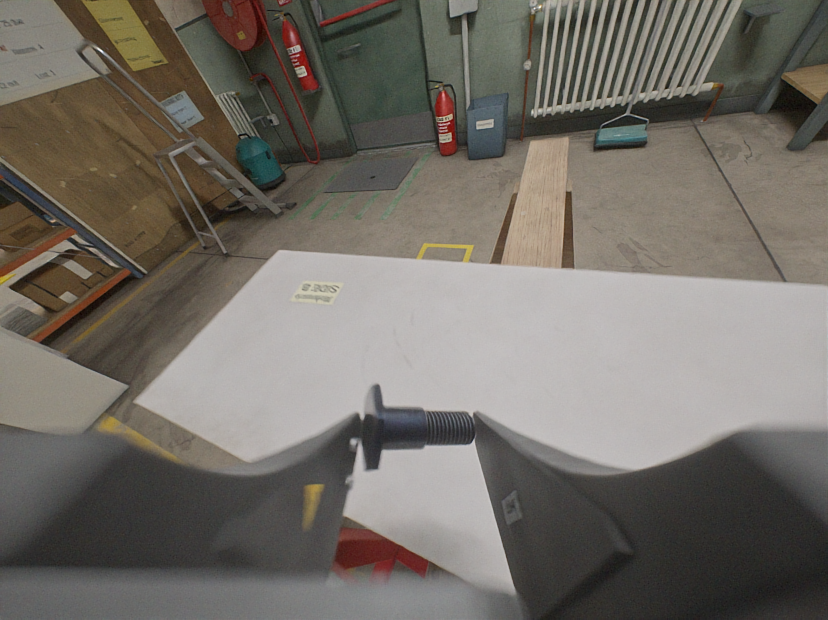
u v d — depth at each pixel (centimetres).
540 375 22.5
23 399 111.2
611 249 125.4
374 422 10.5
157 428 120.4
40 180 170.8
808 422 16.9
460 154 230.8
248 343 33.3
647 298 24.7
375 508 19.3
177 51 222.5
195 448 109.6
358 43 221.7
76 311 192.3
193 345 35.5
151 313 183.1
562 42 168.7
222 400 28.6
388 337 28.8
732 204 125.7
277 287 39.5
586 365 22.2
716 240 115.1
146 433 120.1
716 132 164.8
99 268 204.2
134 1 196.8
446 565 16.5
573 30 171.1
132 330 175.2
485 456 11.2
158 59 212.5
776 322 21.0
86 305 196.3
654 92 172.7
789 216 114.3
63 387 120.7
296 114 278.8
